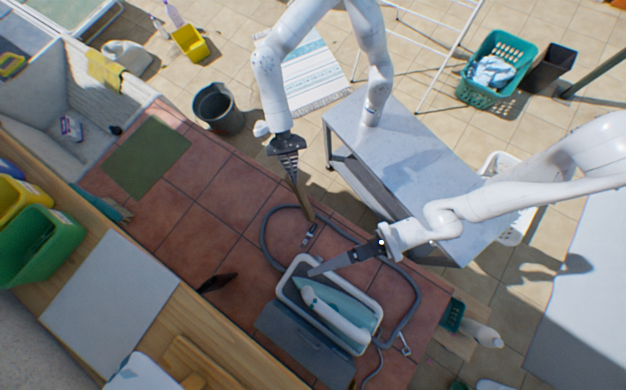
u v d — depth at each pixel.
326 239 0.917
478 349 1.523
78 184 1.051
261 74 0.579
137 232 0.973
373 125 1.171
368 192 1.632
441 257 1.165
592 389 0.915
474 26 2.235
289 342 0.685
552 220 1.712
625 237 1.119
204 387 0.409
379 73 0.879
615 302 1.010
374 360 0.796
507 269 1.642
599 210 1.318
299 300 0.766
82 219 0.523
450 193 1.066
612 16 2.168
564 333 1.126
